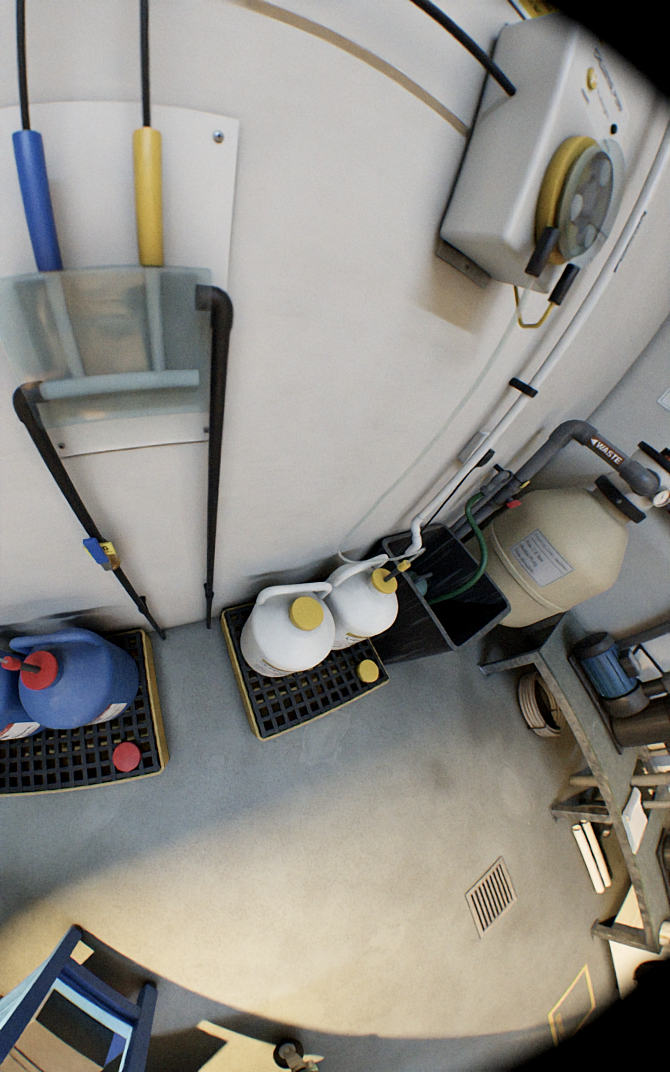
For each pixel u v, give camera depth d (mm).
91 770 552
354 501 524
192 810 525
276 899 369
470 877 332
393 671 830
